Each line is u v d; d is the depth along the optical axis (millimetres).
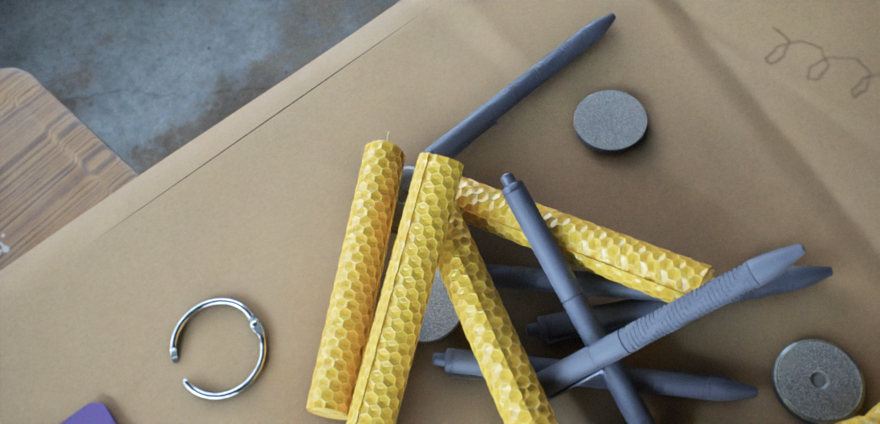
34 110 835
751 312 397
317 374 385
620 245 378
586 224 390
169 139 1614
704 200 428
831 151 433
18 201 787
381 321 373
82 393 415
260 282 433
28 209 782
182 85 1674
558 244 391
